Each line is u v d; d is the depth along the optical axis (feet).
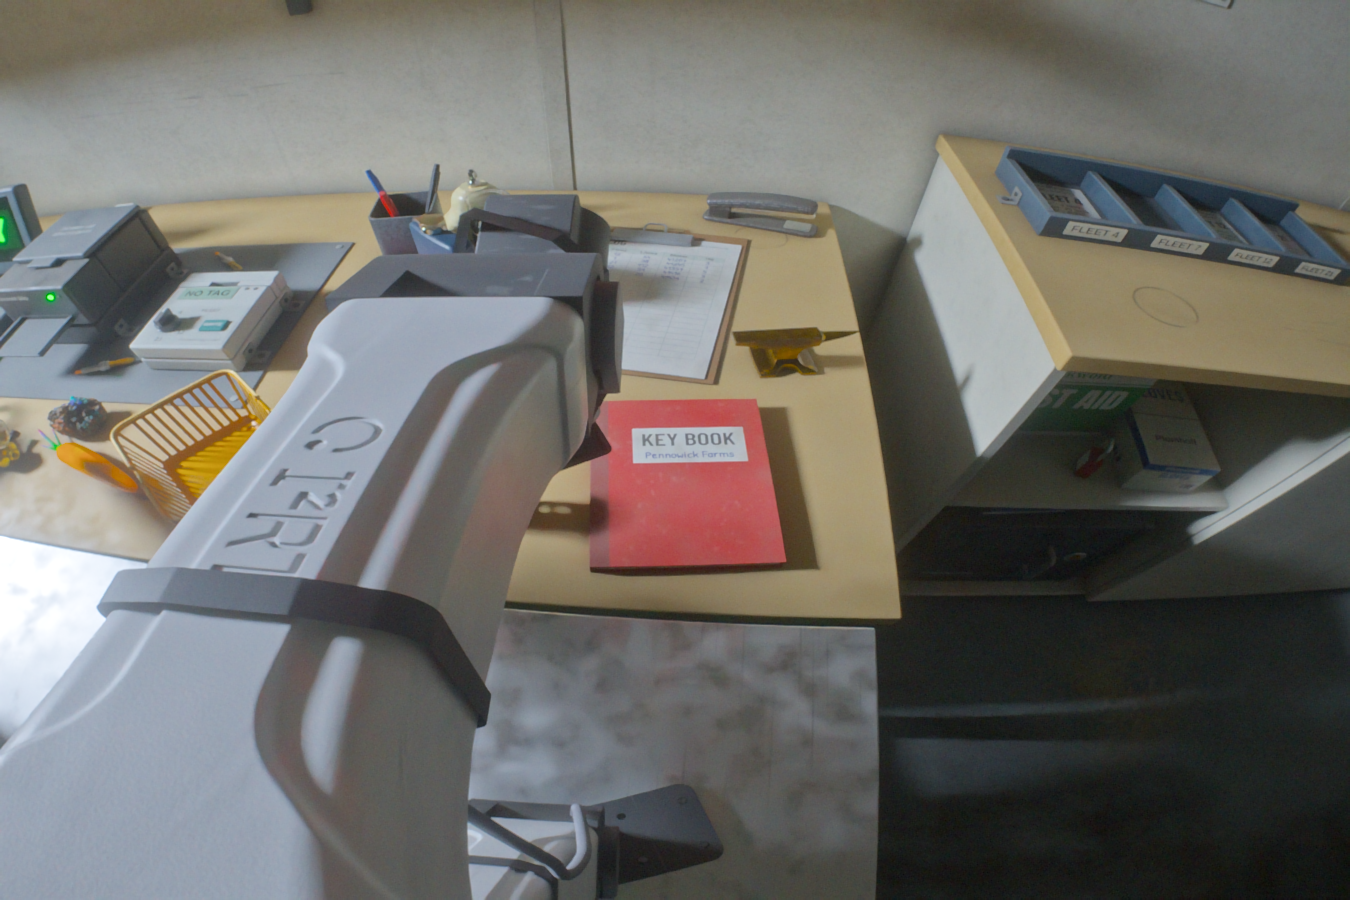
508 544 0.460
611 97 2.695
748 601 1.774
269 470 0.347
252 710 0.216
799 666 1.561
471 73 2.587
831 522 1.943
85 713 0.202
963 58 2.356
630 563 1.795
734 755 1.409
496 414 0.431
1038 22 2.137
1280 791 3.043
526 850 0.581
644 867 1.198
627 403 2.175
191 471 2.008
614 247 2.817
